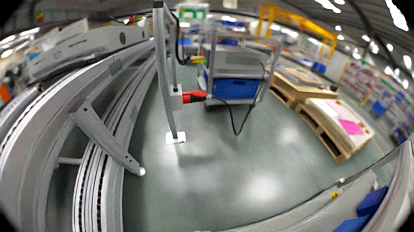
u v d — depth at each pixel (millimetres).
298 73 1536
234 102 1168
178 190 669
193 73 2093
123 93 981
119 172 515
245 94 1184
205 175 763
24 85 1906
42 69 358
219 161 851
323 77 3252
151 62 1750
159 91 1560
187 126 1102
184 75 2007
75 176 591
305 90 1256
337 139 856
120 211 379
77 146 806
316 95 1355
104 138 406
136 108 906
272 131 1099
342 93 2317
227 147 949
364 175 287
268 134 1069
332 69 2701
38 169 110
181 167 799
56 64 396
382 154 735
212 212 567
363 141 704
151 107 1290
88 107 325
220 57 924
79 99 306
